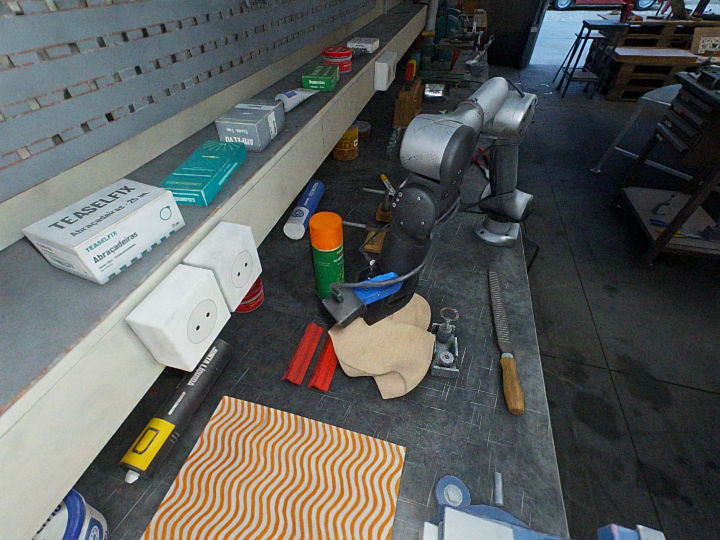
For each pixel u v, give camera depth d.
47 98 0.375
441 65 2.499
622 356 1.659
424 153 0.375
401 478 0.490
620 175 2.994
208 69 0.600
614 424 1.422
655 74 4.215
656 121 3.916
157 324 0.322
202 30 0.572
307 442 0.523
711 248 1.989
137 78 0.472
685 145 1.941
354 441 0.525
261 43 0.743
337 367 0.620
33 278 0.342
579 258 2.188
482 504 0.468
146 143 0.526
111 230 0.328
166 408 0.516
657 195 2.419
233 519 0.455
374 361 0.590
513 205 0.804
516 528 0.358
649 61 4.125
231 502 0.469
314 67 0.857
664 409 1.471
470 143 0.371
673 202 2.351
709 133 1.841
